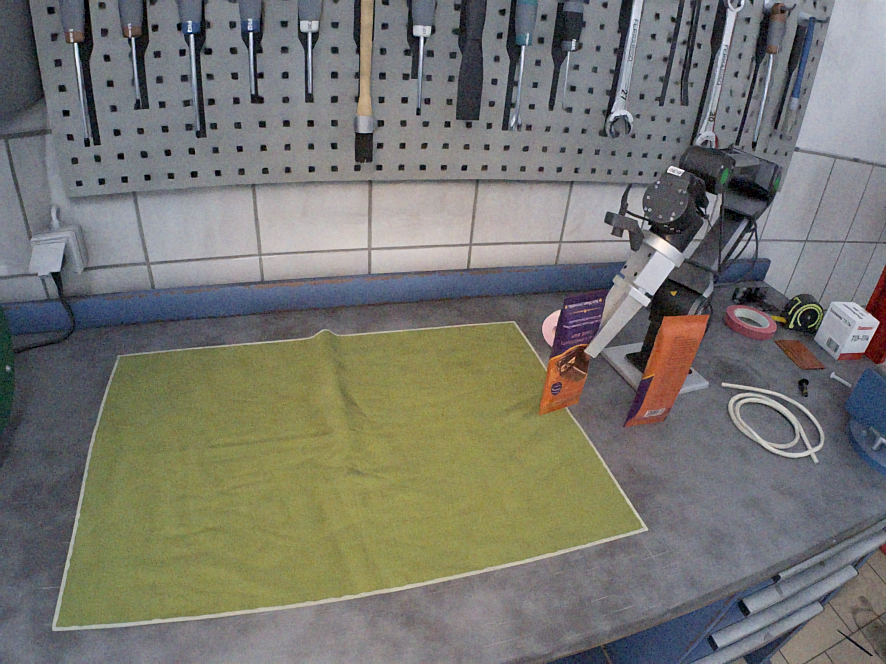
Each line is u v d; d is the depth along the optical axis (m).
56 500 0.551
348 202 0.912
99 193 0.755
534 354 0.906
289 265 0.946
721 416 0.802
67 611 0.441
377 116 0.825
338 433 0.691
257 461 0.646
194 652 0.435
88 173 0.733
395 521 0.592
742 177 0.732
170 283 0.895
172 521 0.554
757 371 0.921
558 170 0.992
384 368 0.836
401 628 0.485
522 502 0.632
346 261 0.974
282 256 0.932
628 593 0.532
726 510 0.637
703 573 0.555
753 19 0.890
